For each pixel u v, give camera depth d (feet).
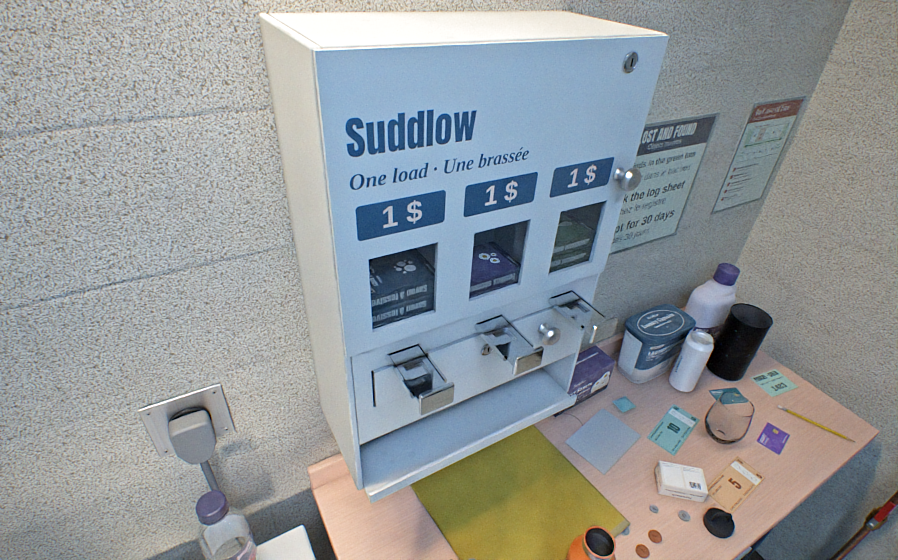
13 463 2.190
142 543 2.865
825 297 4.468
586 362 4.053
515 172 1.949
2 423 2.070
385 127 1.559
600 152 2.147
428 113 1.610
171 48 1.711
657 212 3.846
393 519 3.204
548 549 3.094
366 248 1.767
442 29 1.728
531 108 1.822
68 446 2.296
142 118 1.776
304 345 2.722
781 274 4.759
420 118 1.605
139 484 2.631
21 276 1.829
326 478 3.344
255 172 2.087
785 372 4.584
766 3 3.225
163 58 1.714
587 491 3.439
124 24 1.607
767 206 4.711
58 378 2.105
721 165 3.983
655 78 2.081
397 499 3.318
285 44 1.558
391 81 1.490
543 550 3.087
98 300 2.026
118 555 2.815
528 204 2.084
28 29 1.479
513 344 2.260
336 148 1.511
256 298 2.409
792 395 4.347
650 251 4.119
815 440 3.951
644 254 4.095
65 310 1.977
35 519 2.400
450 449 2.797
